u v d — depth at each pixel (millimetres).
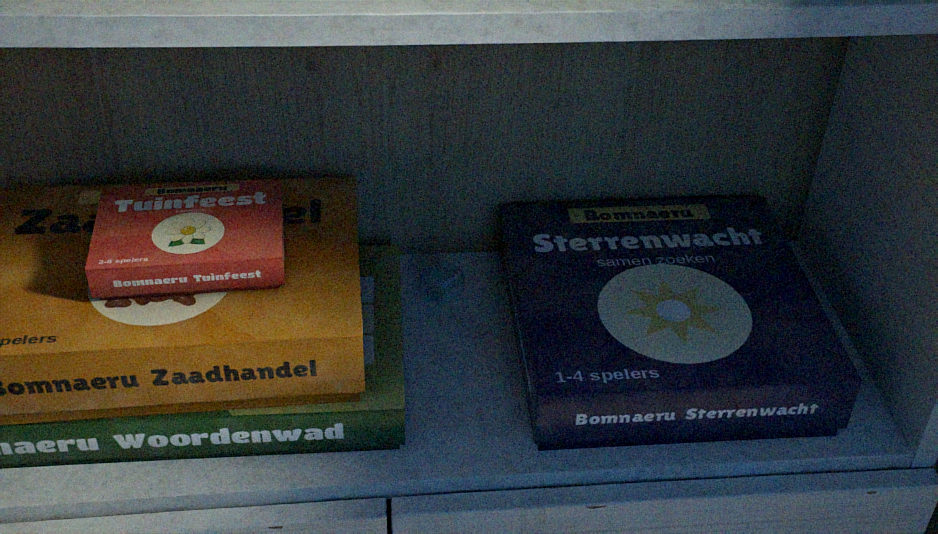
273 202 788
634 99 903
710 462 794
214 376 731
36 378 713
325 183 863
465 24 574
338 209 836
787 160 957
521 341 838
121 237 749
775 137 941
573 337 805
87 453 762
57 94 848
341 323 733
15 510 745
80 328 720
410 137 903
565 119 908
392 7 572
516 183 942
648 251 891
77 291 750
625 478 793
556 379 770
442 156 917
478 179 935
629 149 933
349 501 768
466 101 888
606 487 786
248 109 872
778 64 898
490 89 883
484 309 920
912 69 792
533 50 866
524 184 943
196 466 775
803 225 997
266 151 897
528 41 584
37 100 850
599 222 921
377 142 902
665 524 796
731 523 803
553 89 889
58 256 779
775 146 947
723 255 891
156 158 891
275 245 748
